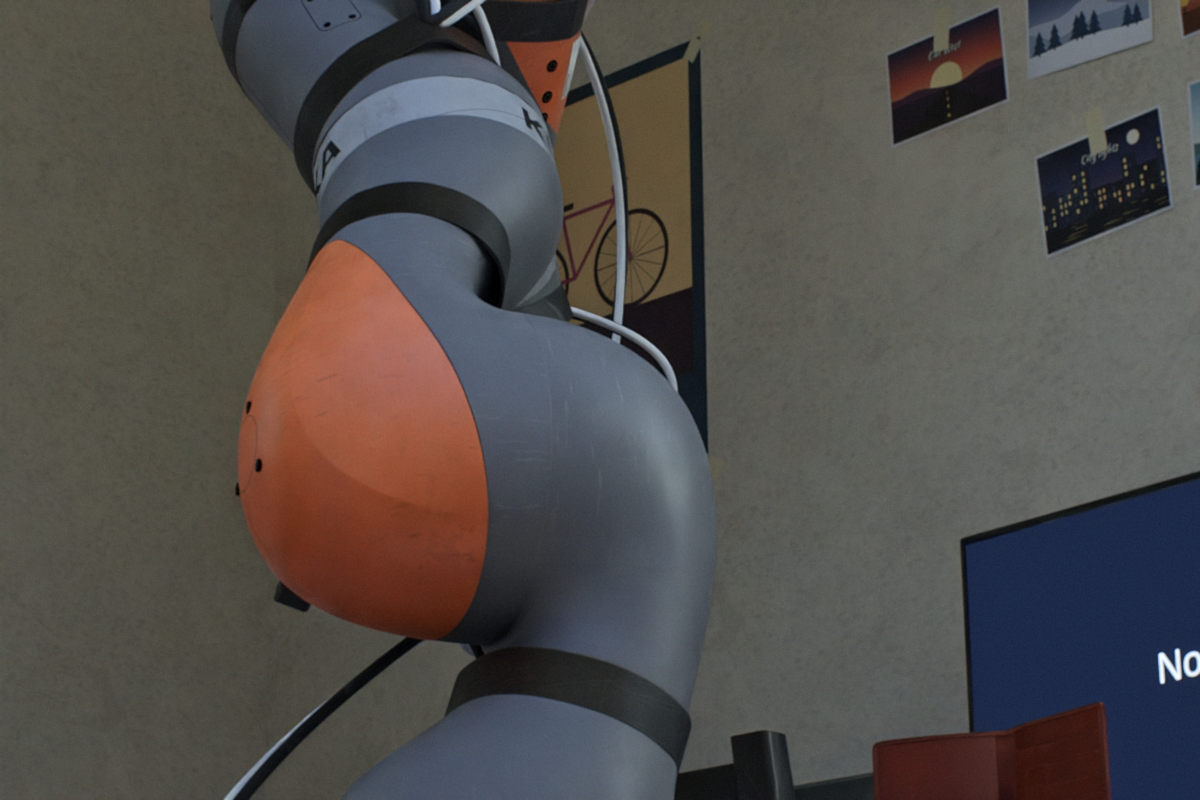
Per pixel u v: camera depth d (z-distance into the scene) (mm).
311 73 1661
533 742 1392
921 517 2767
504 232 1567
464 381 1432
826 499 2859
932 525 2755
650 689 1425
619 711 1412
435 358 1440
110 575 3314
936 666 2713
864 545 2811
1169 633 2260
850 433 2855
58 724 3213
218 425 3480
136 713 3292
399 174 1563
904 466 2796
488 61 1662
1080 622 2329
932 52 2884
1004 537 2408
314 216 3567
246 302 3558
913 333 2824
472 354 1444
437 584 1431
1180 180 2629
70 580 3273
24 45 3408
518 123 1618
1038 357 2706
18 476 3256
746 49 3080
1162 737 2244
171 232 3500
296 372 1447
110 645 3290
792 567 2872
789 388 2928
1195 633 2241
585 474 1436
